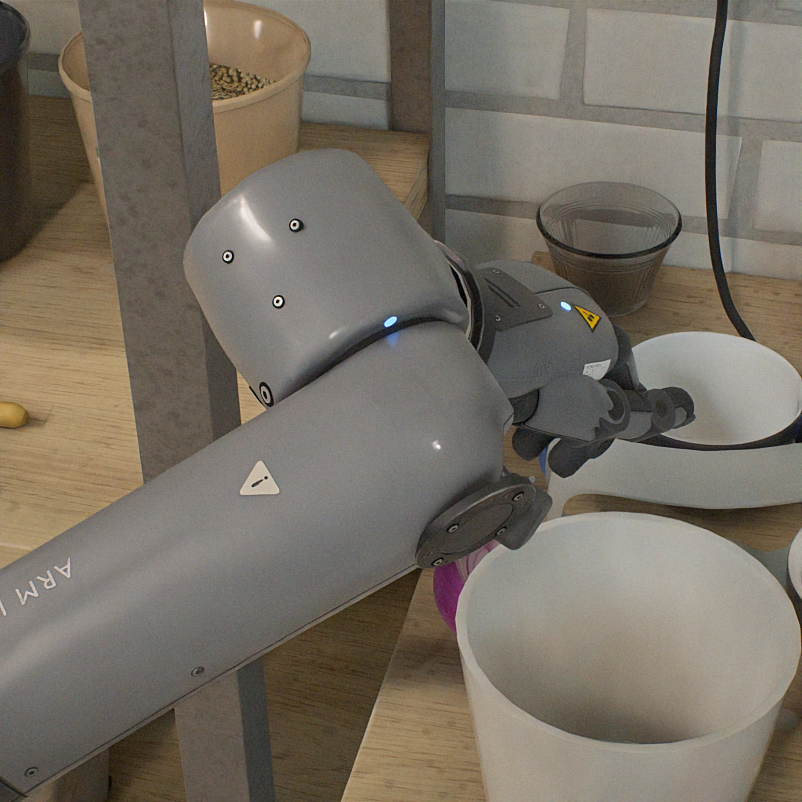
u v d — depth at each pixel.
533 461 0.968
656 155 1.094
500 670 0.743
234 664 0.517
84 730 0.503
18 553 0.801
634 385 0.727
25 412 0.866
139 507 0.508
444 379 0.515
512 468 0.964
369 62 1.104
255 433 0.512
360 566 0.511
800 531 0.810
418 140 1.105
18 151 0.967
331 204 0.533
